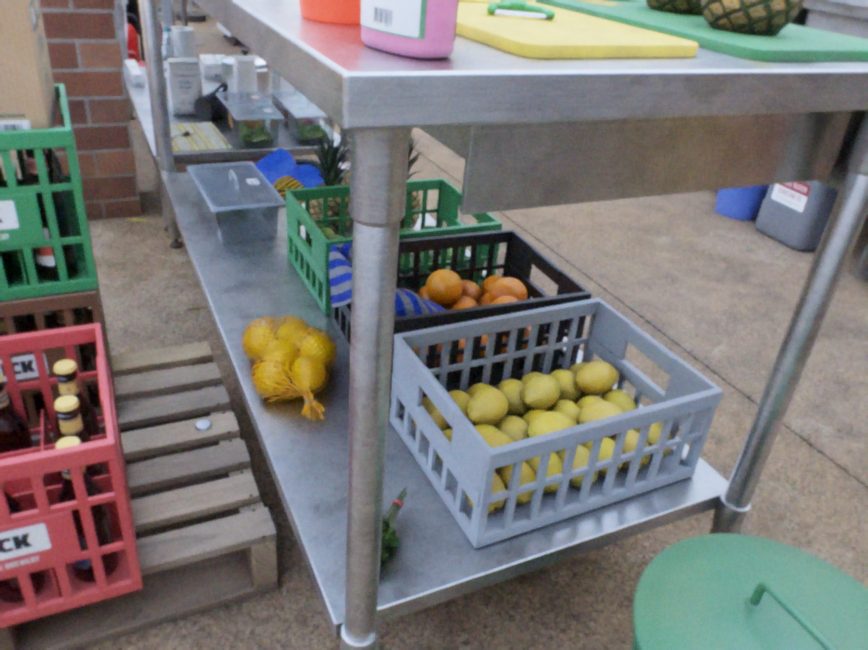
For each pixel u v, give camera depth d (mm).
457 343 1223
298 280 1605
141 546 1069
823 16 2454
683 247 2615
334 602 876
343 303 1315
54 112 1175
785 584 815
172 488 1336
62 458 847
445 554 956
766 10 725
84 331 1084
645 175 744
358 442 677
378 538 752
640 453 1033
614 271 2384
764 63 656
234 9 744
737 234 2778
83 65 2168
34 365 1197
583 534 1008
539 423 1064
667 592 793
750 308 2228
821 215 2610
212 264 1639
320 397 1235
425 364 1240
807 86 655
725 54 685
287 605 1157
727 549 856
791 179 847
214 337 1832
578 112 560
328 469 1080
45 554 903
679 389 1120
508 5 729
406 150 546
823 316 907
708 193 3191
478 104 519
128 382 1417
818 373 1922
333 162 1738
